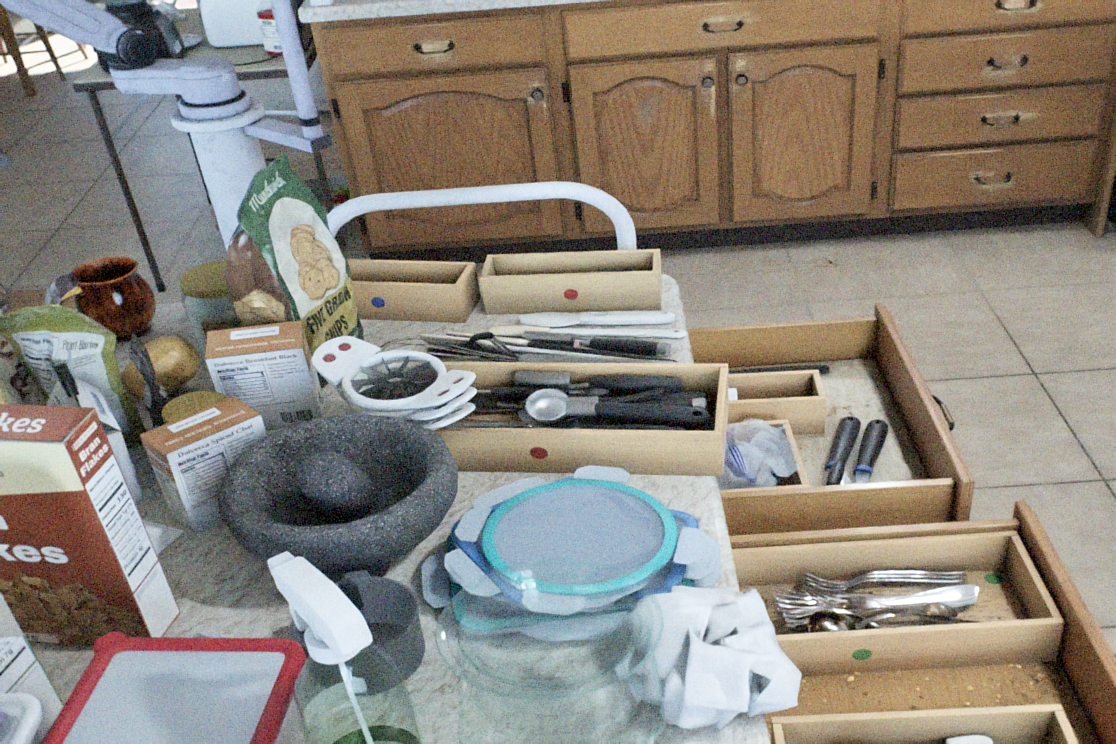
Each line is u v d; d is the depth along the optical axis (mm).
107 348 1387
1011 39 3281
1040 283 3416
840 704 1237
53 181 4633
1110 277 3416
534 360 1526
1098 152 3509
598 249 3758
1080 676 1213
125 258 1694
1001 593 1350
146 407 1448
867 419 1664
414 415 1328
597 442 1330
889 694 1244
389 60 3286
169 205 4353
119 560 1098
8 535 1094
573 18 3225
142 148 4877
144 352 1384
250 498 1224
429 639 1154
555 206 3561
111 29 2226
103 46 2229
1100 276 3425
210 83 2256
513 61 3293
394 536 1163
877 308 1761
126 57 2251
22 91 5637
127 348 1685
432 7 3187
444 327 1673
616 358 1520
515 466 1367
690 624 1056
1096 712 1179
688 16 3227
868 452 1569
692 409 1365
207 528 1324
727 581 1194
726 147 3479
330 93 3360
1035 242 3631
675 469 1340
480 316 1693
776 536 1364
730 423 1635
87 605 1139
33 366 1411
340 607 852
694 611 1069
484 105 3371
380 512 1163
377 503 1271
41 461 1028
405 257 3764
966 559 1371
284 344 1425
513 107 3376
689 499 1308
